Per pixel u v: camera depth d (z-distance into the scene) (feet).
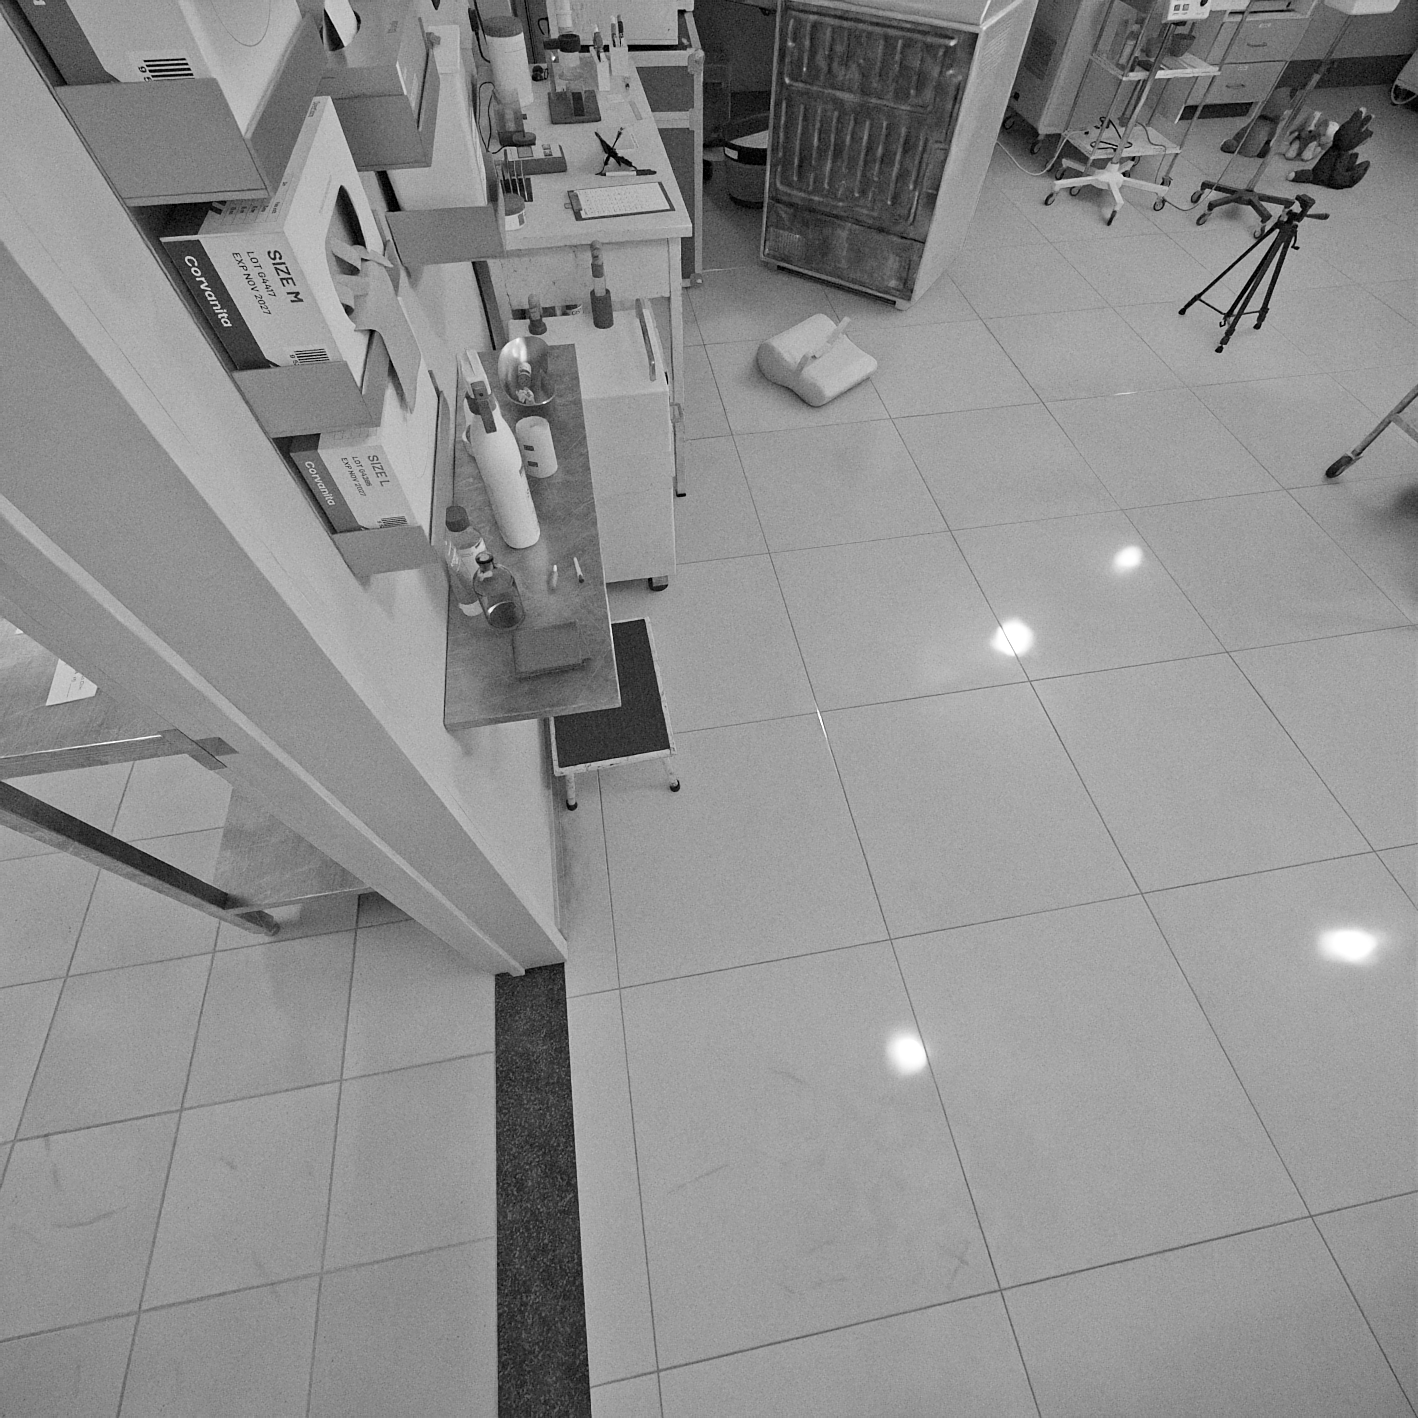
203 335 1.372
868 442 7.845
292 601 1.528
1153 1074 4.366
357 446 1.653
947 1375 3.600
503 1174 4.068
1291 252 10.375
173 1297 3.759
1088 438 7.901
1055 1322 3.716
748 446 7.798
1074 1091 4.313
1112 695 5.953
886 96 7.755
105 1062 4.382
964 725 5.782
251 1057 4.401
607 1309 3.738
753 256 10.247
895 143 8.030
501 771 3.579
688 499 7.308
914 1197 4.015
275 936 4.813
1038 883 5.043
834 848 5.183
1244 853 5.173
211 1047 4.431
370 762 2.113
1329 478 7.532
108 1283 3.790
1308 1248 3.892
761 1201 4.002
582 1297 3.765
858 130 8.138
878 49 7.495
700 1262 3.849
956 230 9.333
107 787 5.438
